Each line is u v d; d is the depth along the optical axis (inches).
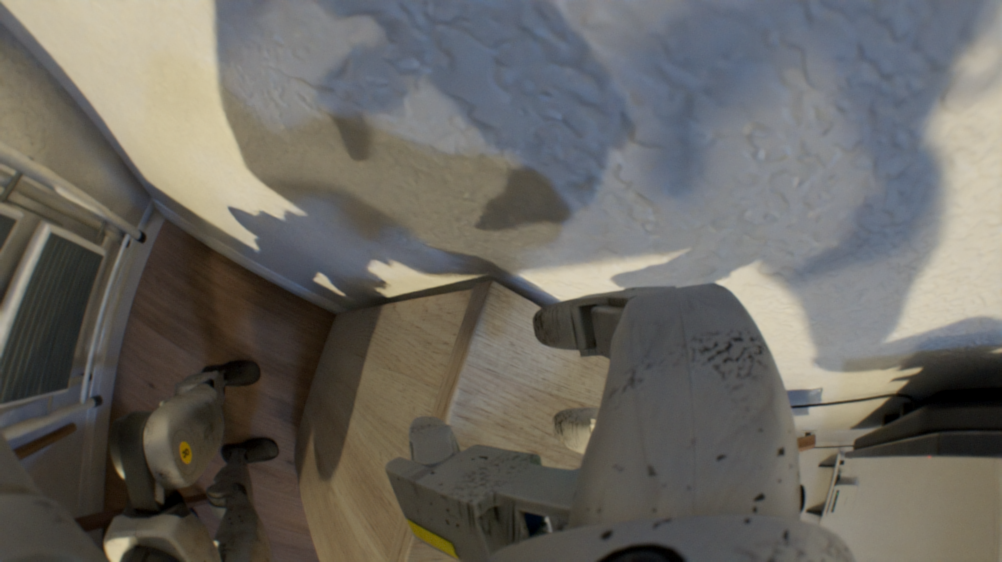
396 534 8.21
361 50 4.12
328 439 18.98
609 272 9.06
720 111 3.55
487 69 4.20
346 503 12.90
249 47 3.84
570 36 3.36
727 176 4.55
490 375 9.96
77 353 9.47
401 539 7.92
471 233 9.33
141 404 18.64
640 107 4.07
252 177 9.47
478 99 4.82
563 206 6.95
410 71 4.48
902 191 2.42
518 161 6.03
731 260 6.57
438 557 8.02
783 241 5.25
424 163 6.82
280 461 30.05
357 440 14.67
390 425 12.42
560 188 6.42
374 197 8.84
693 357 1.99
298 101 5.46
